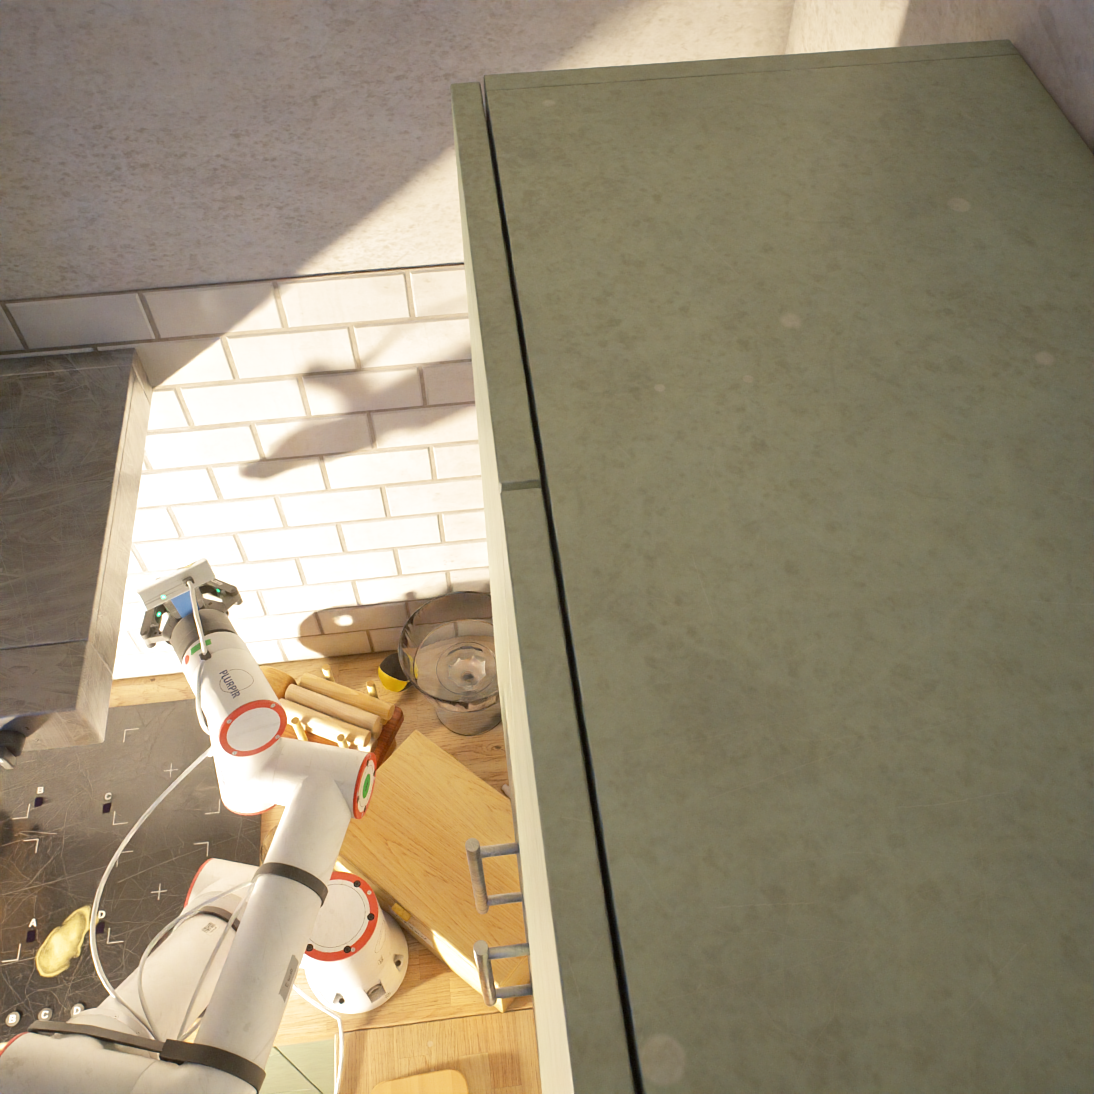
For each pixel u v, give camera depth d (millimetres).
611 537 415
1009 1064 303
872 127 581
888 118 586
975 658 382
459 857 1482
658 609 395
